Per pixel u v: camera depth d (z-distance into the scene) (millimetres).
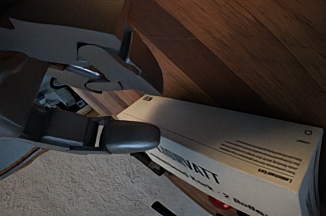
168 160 214
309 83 95
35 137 109
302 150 100
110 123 119
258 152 114
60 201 715
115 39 61
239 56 118
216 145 133
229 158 119
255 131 130
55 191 728
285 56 96
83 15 59
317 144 100
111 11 64
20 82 83
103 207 783
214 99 166
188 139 149
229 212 452
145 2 138
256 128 132
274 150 110
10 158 3489
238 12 97
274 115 132
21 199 660
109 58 70
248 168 108
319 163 129
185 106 192
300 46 85
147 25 156
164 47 161
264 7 84
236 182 125
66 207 715
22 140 98
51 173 762
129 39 80
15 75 79
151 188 906
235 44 114
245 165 110
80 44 65
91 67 133
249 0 87
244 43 109
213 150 130
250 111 146
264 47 102
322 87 91
